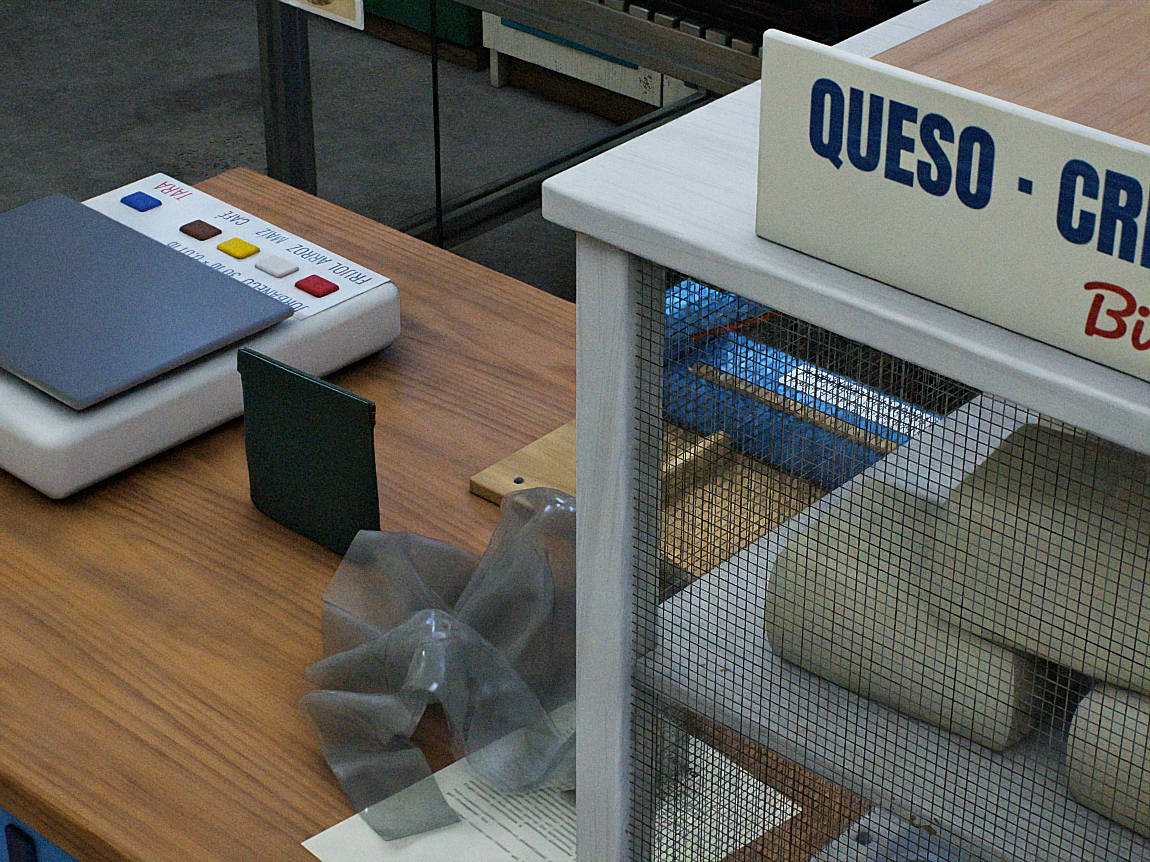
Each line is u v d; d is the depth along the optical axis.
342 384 1.893
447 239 3.614
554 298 2.014
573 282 3.921
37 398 1.750
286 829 1.445
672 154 1.043
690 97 3.985
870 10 2.617
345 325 1.872
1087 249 0.872
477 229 3.654
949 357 0.910
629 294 1.031
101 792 1.474
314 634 1.612
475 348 1.942
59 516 1.733
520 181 3.713
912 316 0.920
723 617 1.161
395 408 1.862
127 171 4.277
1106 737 1.012
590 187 1.016
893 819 1.418
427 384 1.893
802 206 0.953
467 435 1.828
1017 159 0.877
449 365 1.918
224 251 1.944
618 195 1.009
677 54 2.770
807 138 0.939
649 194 1.010
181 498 1.753
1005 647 1.044
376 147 4.363
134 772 1.490
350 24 1.186
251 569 1.677
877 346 0.932
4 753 1.506
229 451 1.808
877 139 0.916
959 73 1.072
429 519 1.730
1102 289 0.874
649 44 2.781
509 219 3.699
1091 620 0.999
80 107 4.513
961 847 1.031
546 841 1.435
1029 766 1.066
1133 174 0.847
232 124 4.448
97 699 1.552
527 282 3.921
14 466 1.744
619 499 1.080
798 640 1.112
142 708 1.544
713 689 1.113
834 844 1.399
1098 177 0.857
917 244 0.922
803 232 0.958
